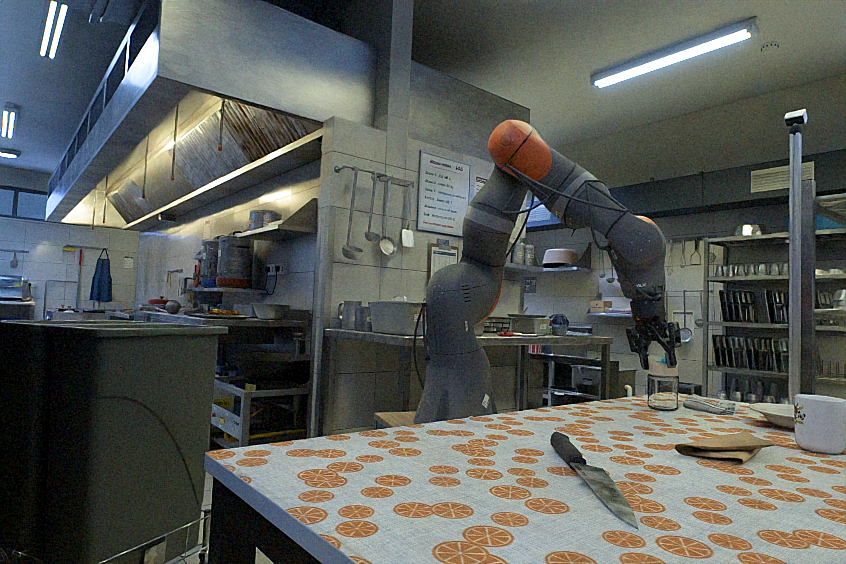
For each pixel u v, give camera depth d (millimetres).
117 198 7563
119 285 9573
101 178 4667
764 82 4501
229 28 2690
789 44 3877
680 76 4455
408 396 2299
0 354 1668
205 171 4971
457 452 805
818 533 547
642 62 4098
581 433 973
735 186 4557
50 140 7048
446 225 3383
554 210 1349
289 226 3605
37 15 3910
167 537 1726
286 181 4167
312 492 605
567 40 3951
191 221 6121
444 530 515
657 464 784
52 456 1554
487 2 3511
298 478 652
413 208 3234
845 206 2024
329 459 739
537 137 1322
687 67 4292
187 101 4230
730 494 660
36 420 1619
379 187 3080
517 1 3486
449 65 4430
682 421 1131
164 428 1701
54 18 3848
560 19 3676
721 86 4611
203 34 2610
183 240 6326
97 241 9370
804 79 4416
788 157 4545
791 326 1324
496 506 586
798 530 553
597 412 1197
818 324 4008
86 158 4322
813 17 3527
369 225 2944
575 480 691
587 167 6096
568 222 1337
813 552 500
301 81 2934
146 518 1651
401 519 538
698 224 5091
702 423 1118
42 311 8860
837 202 1970
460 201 3462
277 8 2853
